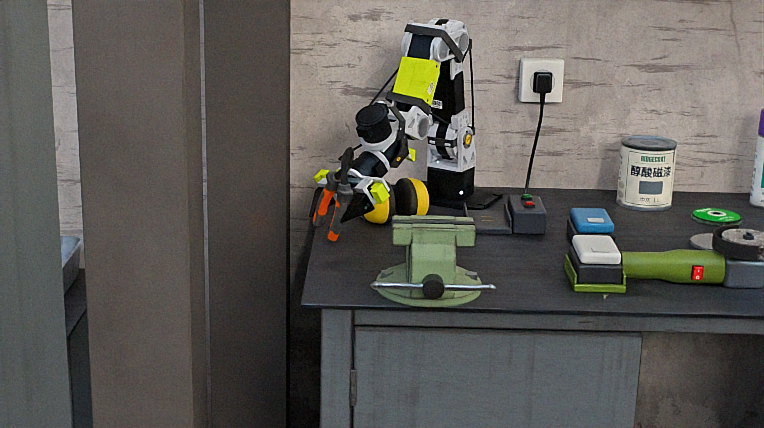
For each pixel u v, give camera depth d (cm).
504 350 190.1
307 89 245.9
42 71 76.7
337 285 192.9
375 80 245.2
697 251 196.1
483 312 185.0
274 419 256.5
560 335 189.3
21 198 72.9
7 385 71.0
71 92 246.4
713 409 266.0
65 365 84.2
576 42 242.7
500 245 214.2
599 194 247.5
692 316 184.9
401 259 205.7
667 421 267.0
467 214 222.3
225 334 250.9
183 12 172.3
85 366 254.3
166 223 180.9
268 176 240.9
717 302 189.5
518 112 247.0
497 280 196.8
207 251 256.2
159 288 184.0
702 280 195.4
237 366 253.0
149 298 184.5
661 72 244.3
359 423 194.0
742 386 264.4
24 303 74.0
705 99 245.9
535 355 190.3
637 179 235.7
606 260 191.7
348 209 207.2
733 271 194.4
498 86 245.4
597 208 219.5
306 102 246.7
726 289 195.2
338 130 248.3
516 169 250.5
